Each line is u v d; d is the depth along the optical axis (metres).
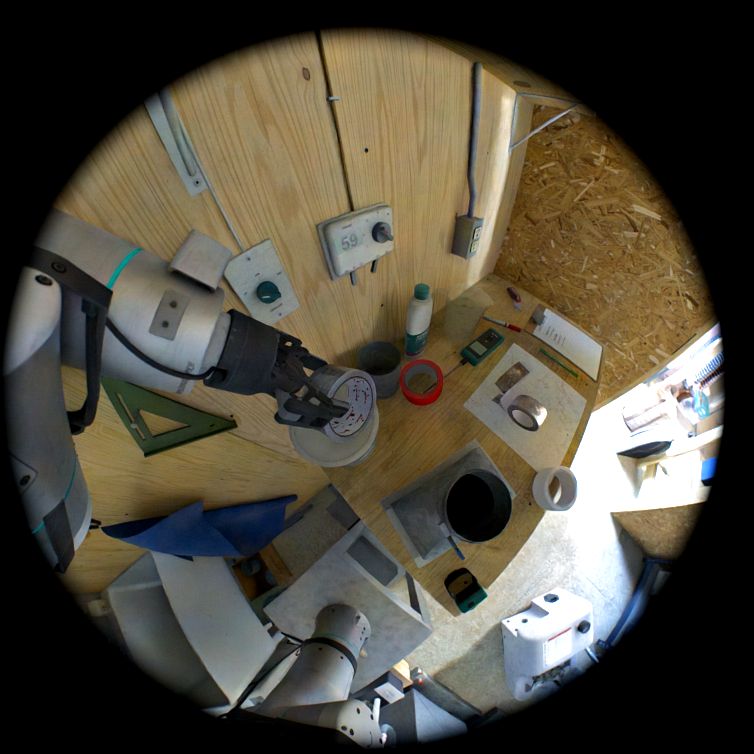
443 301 0.631
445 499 0.253
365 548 0.816
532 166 0.342
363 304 0.400
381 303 0.435
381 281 0.387
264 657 0.338
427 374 0.529
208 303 0.111
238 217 0.164
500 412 0.445
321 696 0.119
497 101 0.160
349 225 0.231
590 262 0.406
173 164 0.084
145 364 0.088
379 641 0.318
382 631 0.334
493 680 0.404
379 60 0.076
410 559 0.325
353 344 0.468
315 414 0.184
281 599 0.397
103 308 0.052
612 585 0.480
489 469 0.342
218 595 0.444
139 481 0.255
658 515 0.395
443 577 0.296
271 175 0.150
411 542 0.338
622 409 1.061
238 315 0.145
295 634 0.338
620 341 0.444
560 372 0.468
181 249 0.088
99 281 0.052
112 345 0.068
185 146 0.070
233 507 0.540
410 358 0.537
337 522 1.100
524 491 0.348
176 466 0.311
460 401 0.478
